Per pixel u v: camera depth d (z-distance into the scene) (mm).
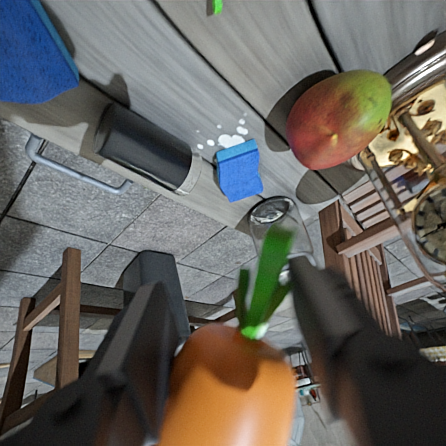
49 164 433
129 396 61
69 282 1449
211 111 406
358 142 343
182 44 330
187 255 1859
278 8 324
